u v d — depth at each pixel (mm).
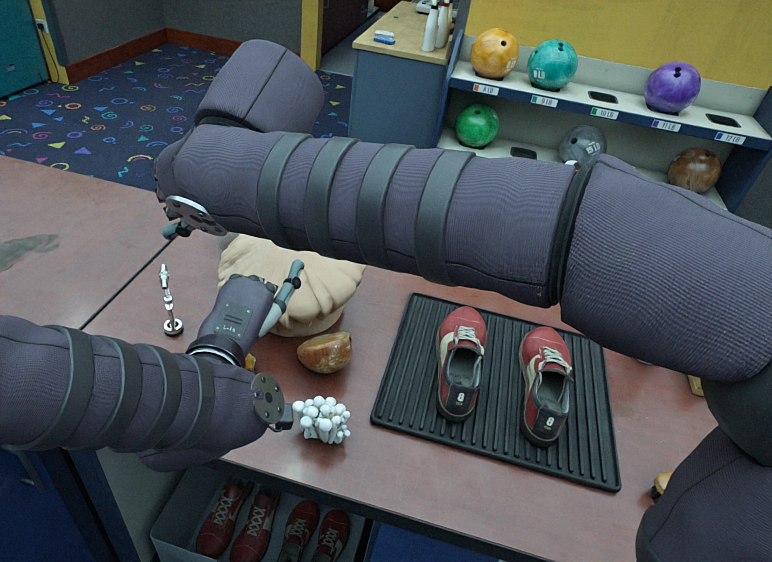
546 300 250
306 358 905
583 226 217
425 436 860
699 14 2191
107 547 1362
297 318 901
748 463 218
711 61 2280
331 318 1036
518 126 2654
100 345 334
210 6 4813
